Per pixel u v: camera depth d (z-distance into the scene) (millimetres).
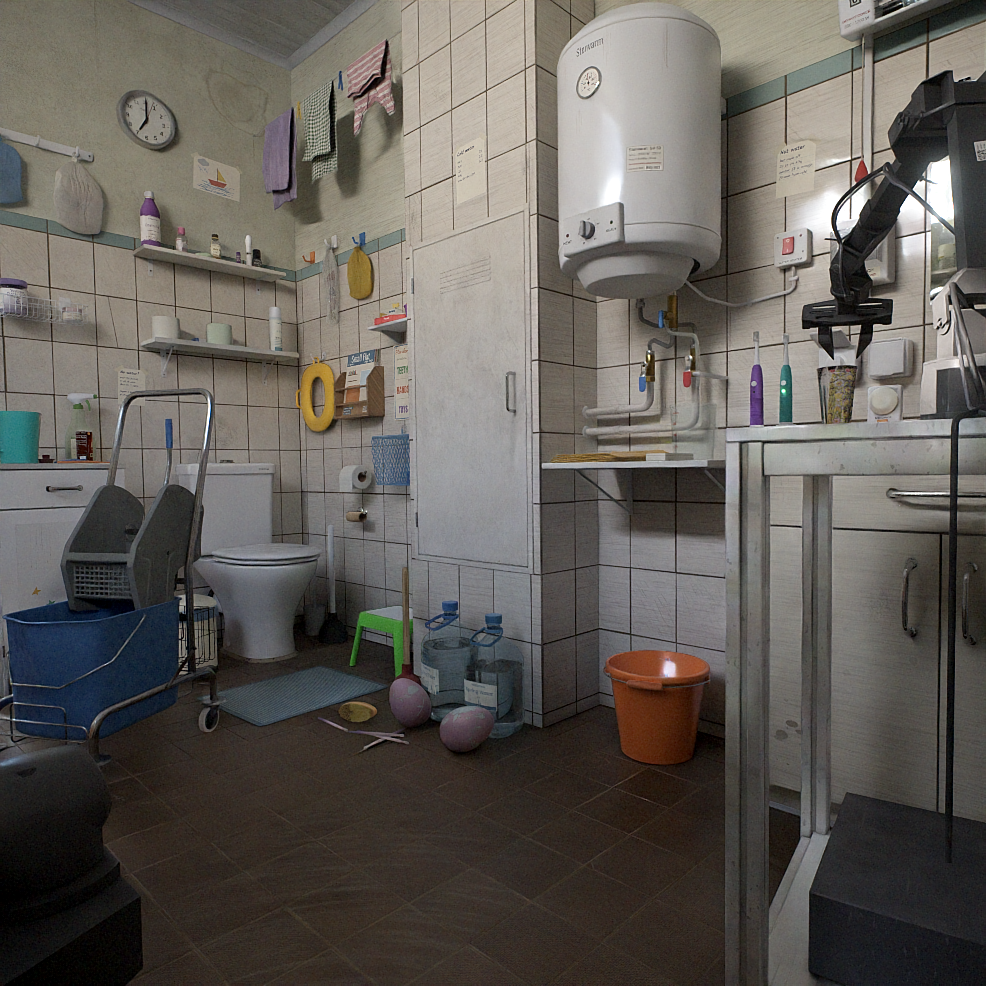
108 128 2855
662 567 2080
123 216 2902
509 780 1726
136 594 1862
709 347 1946
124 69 2893
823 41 1706
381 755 1888
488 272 2131
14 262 2639
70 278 2771
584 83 1678
